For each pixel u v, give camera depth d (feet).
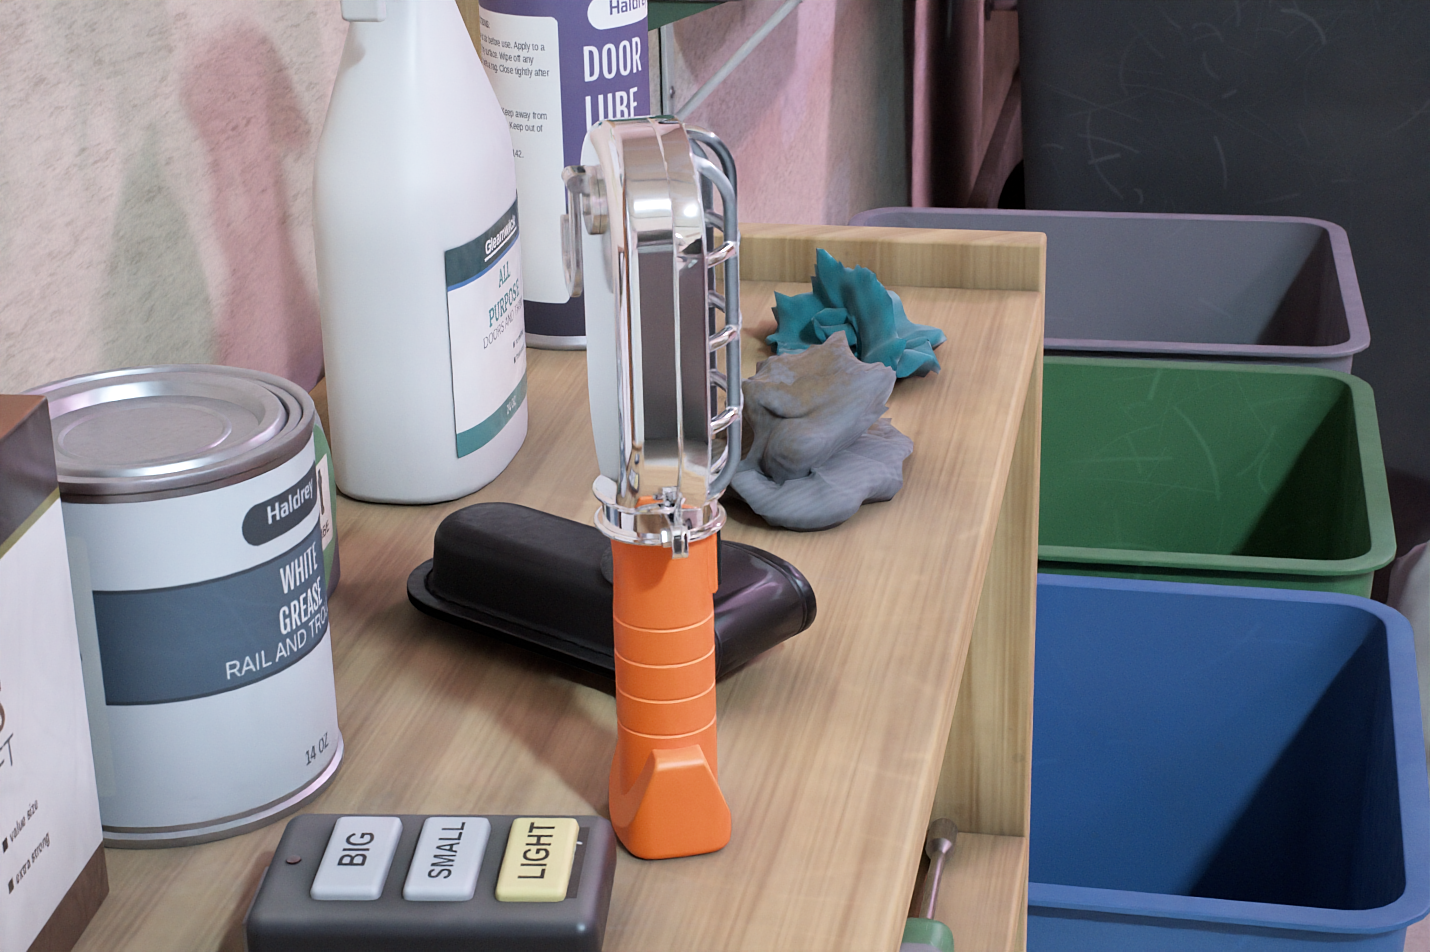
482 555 2.436
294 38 3.359
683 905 2.000
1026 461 3.573
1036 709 5.380
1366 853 4.937
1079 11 8.566
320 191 2.692
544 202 3.205
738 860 2.063
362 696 2.355
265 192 3.283
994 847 3.759
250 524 2.042
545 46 3.129
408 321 2.701
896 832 2.100
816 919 1.977
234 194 3.178
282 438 2.059
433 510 2.776
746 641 2.290
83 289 2.761
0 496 1.792
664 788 2.036
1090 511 6.696
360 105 2.679
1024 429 3.556
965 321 3.354
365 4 2.593
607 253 1.874
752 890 2.019
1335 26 8.408
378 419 2.746
